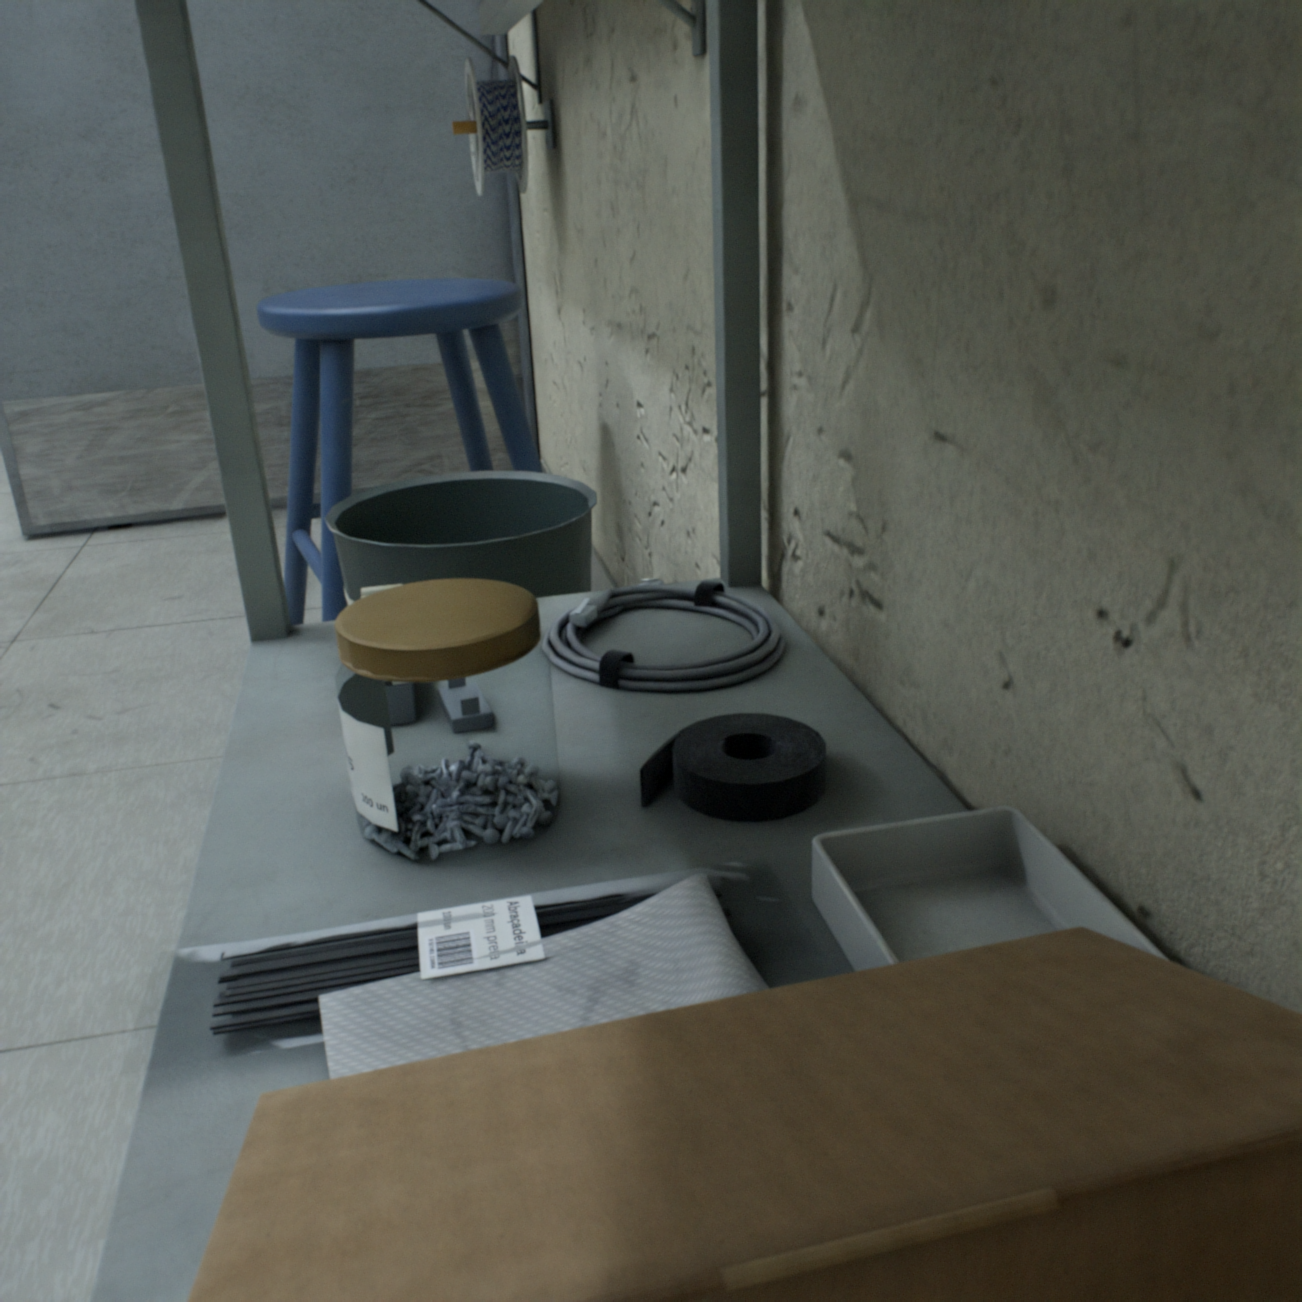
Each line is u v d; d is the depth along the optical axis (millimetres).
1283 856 369
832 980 263
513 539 1005
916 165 560
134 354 2061
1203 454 383
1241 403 363
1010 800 543
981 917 479
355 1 1974
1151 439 409
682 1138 196
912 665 635
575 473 1823
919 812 561
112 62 1904
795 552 809
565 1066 233
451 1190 188
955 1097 198
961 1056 214
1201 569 391
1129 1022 220
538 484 1195
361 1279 166
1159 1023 218
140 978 959
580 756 627
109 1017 917
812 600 785
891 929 475
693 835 551
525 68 1832
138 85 1925
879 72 588
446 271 2165
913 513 611
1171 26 374
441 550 998
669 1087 217
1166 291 392
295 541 1501
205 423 2134
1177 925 428
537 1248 168
